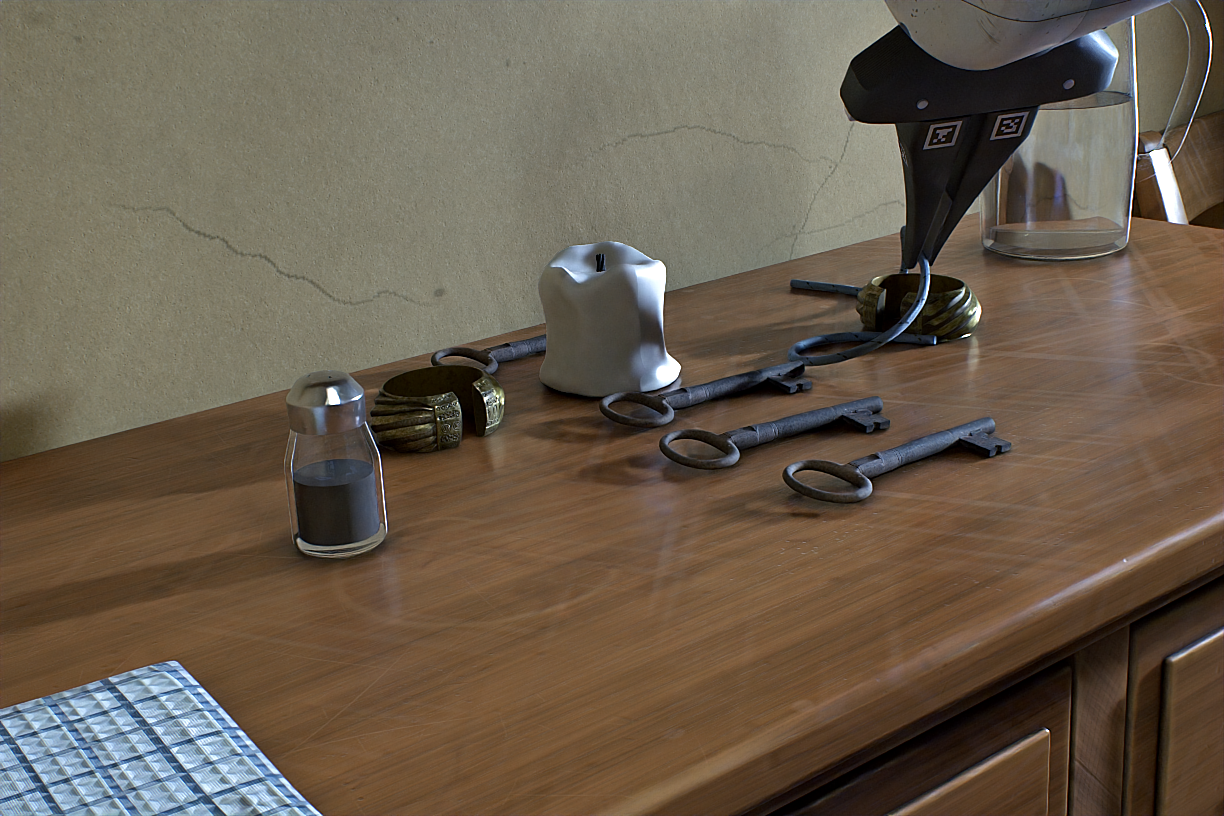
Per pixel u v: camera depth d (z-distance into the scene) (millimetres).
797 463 802
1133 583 705
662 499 794
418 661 644
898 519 756
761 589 691
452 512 791
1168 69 1537
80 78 897
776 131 1235
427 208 1055
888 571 702
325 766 572
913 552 720
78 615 701
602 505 790
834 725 597
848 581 694
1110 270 1168
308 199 1000
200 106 944
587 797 544
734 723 586
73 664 656
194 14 931
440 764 569
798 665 625
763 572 707
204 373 980
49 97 889
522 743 580
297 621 684
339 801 549
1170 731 788
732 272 1236
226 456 885
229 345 987
